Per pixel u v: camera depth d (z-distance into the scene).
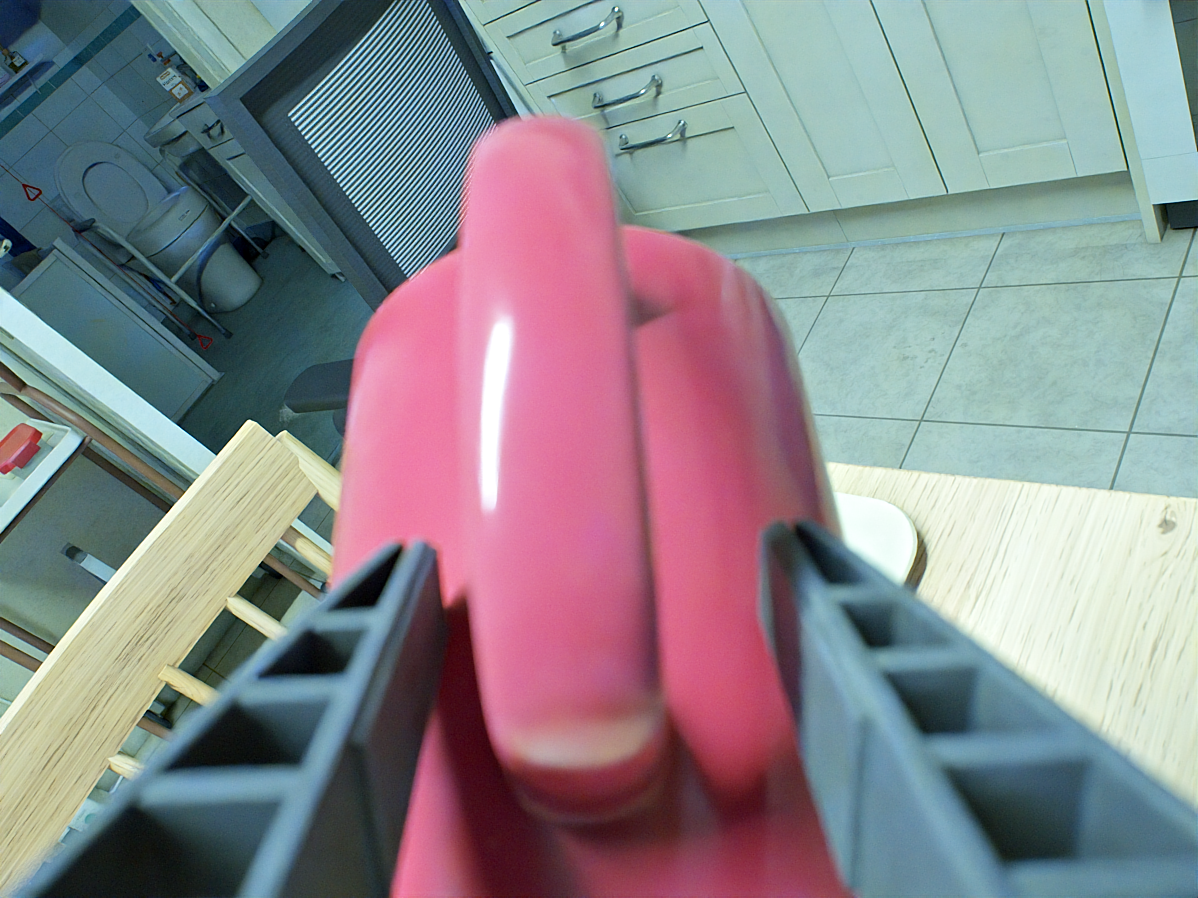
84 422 1.637
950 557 0.427
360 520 0.121
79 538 2.087
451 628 0.100
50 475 1.641
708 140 1.751
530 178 0.079
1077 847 0.058
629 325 0.071
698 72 1.627
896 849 0.058
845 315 1.743
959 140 1.459
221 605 0.690
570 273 0.071
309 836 0.053
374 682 0.069
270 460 0.698
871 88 1.463
